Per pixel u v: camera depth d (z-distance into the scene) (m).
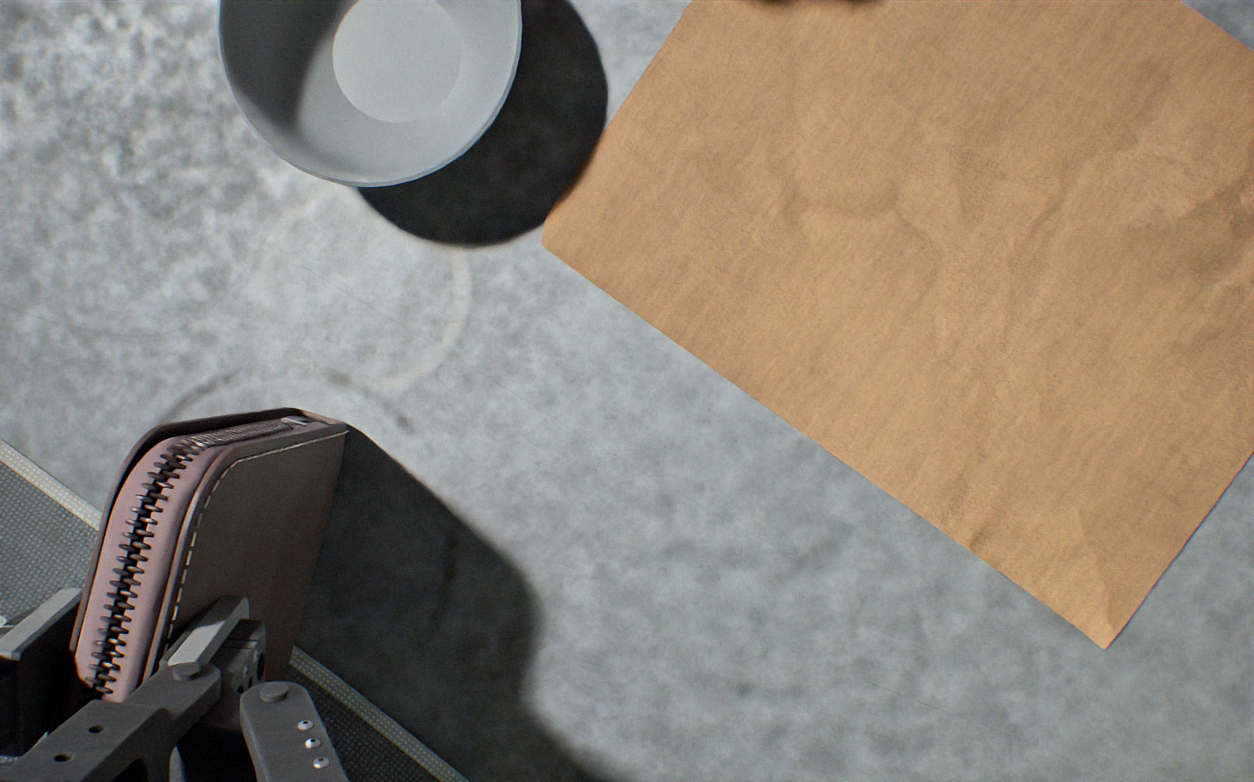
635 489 0.316
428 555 0.320
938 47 0.302
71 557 0.325
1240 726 0.309
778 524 0.314
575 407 0.315
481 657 0.321
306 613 0.324
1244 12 0.298
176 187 0.319
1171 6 0.298
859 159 0.305
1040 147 0.302
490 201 0.314
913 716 0.314
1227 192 0.300
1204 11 0.299
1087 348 0.304
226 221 0.319
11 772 0.164
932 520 0.310
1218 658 0.308
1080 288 0.304
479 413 0.317
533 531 0.318
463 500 0.319
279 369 0.320
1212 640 0.308
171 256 0.320
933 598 0.312
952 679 0.313
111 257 0.321
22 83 0.320
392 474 0.320
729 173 0.308
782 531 0.314
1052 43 0.300
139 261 0.321
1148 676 0.310
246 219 0.318
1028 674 0.312
